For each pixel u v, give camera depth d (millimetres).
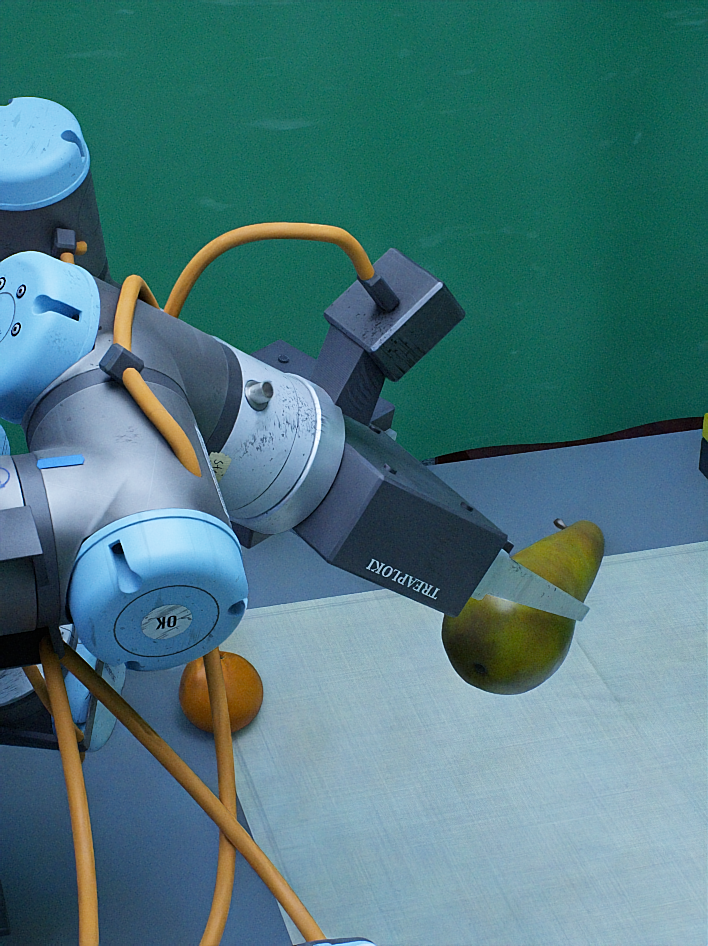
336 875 1286
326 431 843
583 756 1393
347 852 1305
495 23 1576
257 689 1401
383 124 1585
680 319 1763
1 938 1236
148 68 1517
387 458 881
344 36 1541
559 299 1704
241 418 813
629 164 1669
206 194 1575
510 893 1274
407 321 844
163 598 707
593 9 1588
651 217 1703
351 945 630
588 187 1661
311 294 1637
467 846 1312
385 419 1077
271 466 828
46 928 1244
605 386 1762
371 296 852
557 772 1378
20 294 765
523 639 949
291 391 839
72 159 1026
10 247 1051
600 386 1760
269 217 1596
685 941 1239
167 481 720
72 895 1270
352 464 843
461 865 1296
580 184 1657
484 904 1265
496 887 1278
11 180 1015
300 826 1327
